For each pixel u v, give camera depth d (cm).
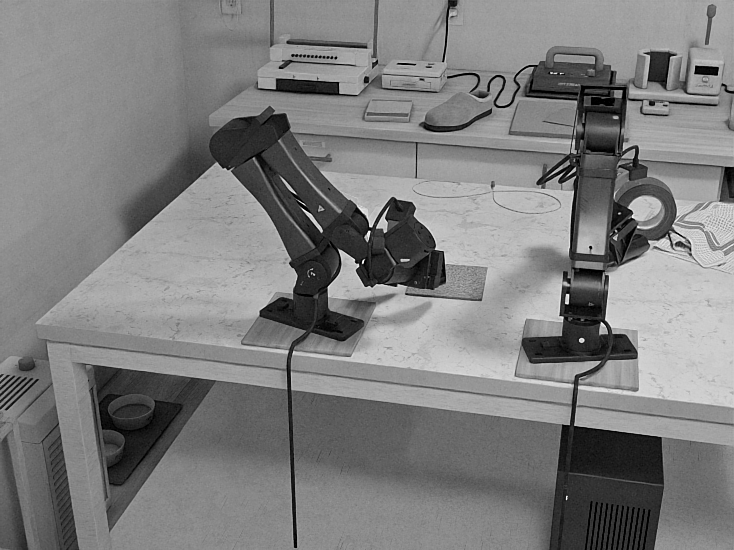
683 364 172.5
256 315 188.8
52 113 278.5
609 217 167.8
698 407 161.9
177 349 180.8
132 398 310.0
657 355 175.3
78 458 199.0
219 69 356.2
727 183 276.2
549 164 267.8
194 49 355.4
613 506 195.0
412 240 170.5
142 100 330.7
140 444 293.8
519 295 196.4
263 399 272.8
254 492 236.3
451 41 331.7
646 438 204.5
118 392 320.1
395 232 171.3
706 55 293.4
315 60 313.6
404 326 184.9
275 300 190.3
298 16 340.9
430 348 177.5
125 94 318.8
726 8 306.6
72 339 185.3
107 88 307.1
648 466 195.9
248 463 246.6
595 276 168.8
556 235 223.4
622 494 193.4
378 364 172.5
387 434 257.9
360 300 194.4
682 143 262.0
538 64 314.2
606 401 165.3
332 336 178.6
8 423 215.5
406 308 191.4
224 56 353.7
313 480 240.5
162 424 303.2
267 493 236.0
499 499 234.0
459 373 169.8
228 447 252.7
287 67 310.0
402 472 243.4
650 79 307.0
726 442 164.6
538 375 167.6
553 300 194.5
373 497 234.7
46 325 185.4
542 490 237.1
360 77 303.0
